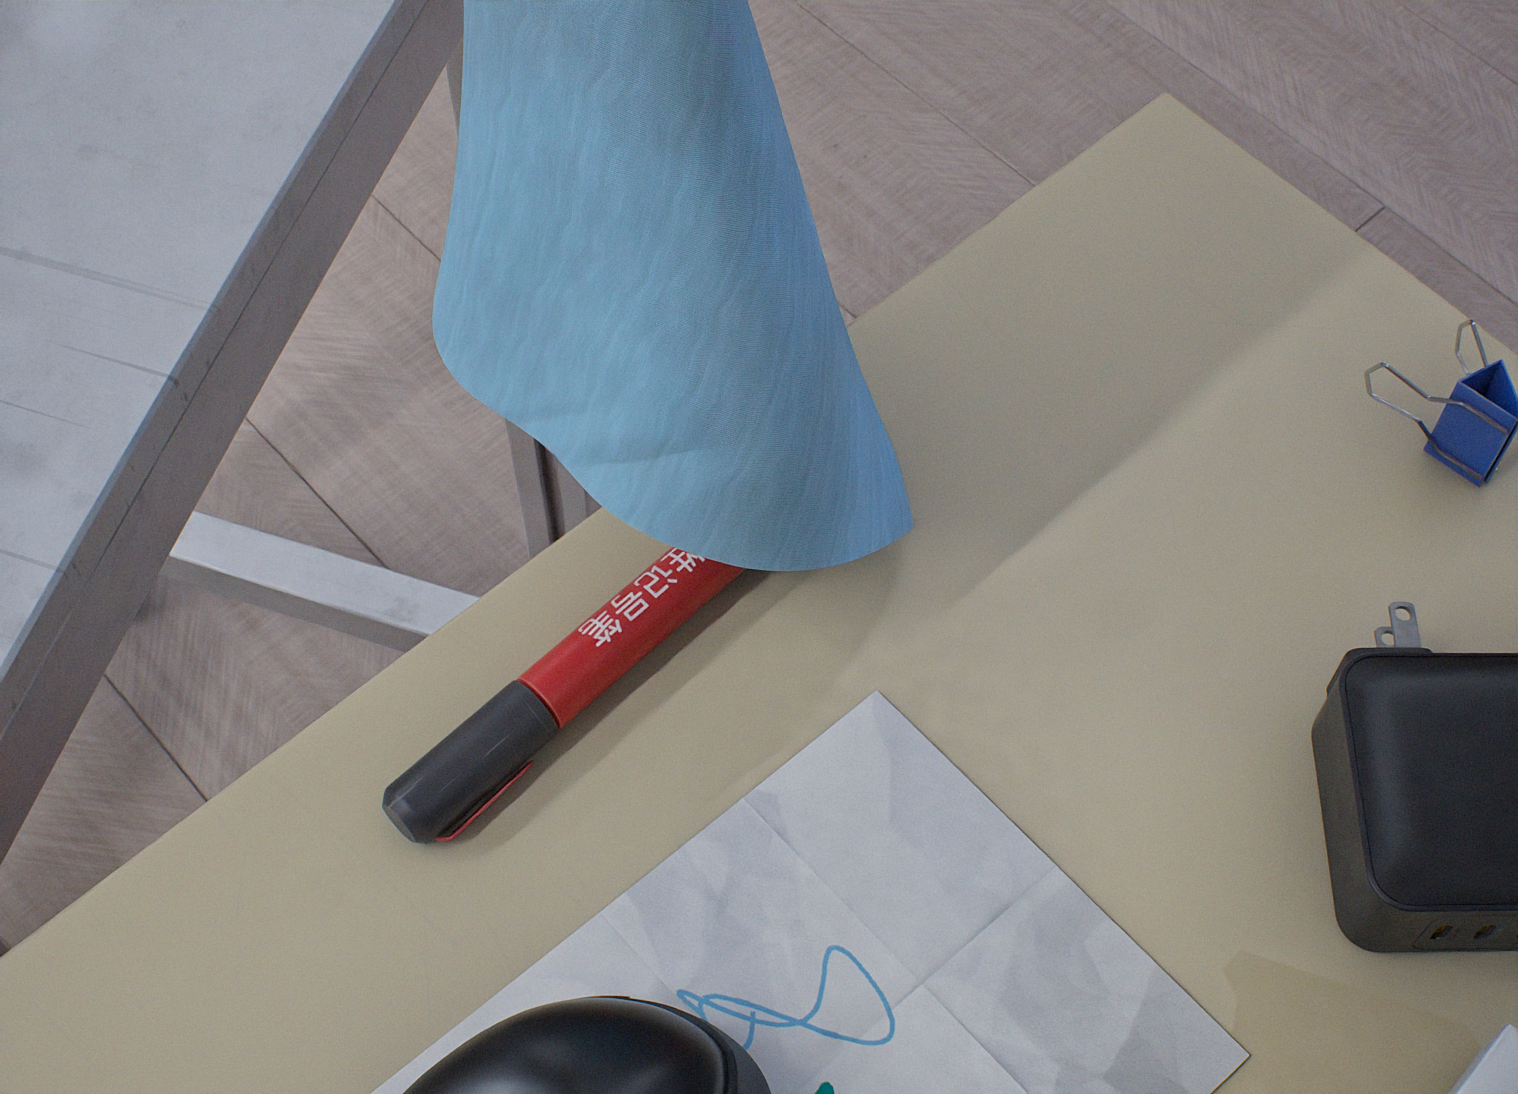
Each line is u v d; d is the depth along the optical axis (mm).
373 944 469
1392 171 1585
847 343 463
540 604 515
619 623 494
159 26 605
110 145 580
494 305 428
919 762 491
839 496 463
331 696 1354
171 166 575
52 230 564
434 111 1625
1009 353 554
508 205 406
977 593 516
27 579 505
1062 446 539
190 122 584
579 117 378
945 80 1637
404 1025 459
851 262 1540
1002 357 554
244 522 1425
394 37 613
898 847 479
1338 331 558
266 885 477
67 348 542
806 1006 459
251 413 1474
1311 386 548
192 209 567
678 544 448
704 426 425
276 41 600
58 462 523
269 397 1481
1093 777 489
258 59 597
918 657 506
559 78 374
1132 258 571
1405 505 528
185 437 558
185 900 475
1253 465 535
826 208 1567
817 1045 455
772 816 484
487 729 479
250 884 477
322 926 471
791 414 432
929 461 536
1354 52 1653
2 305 550
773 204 400
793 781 488
